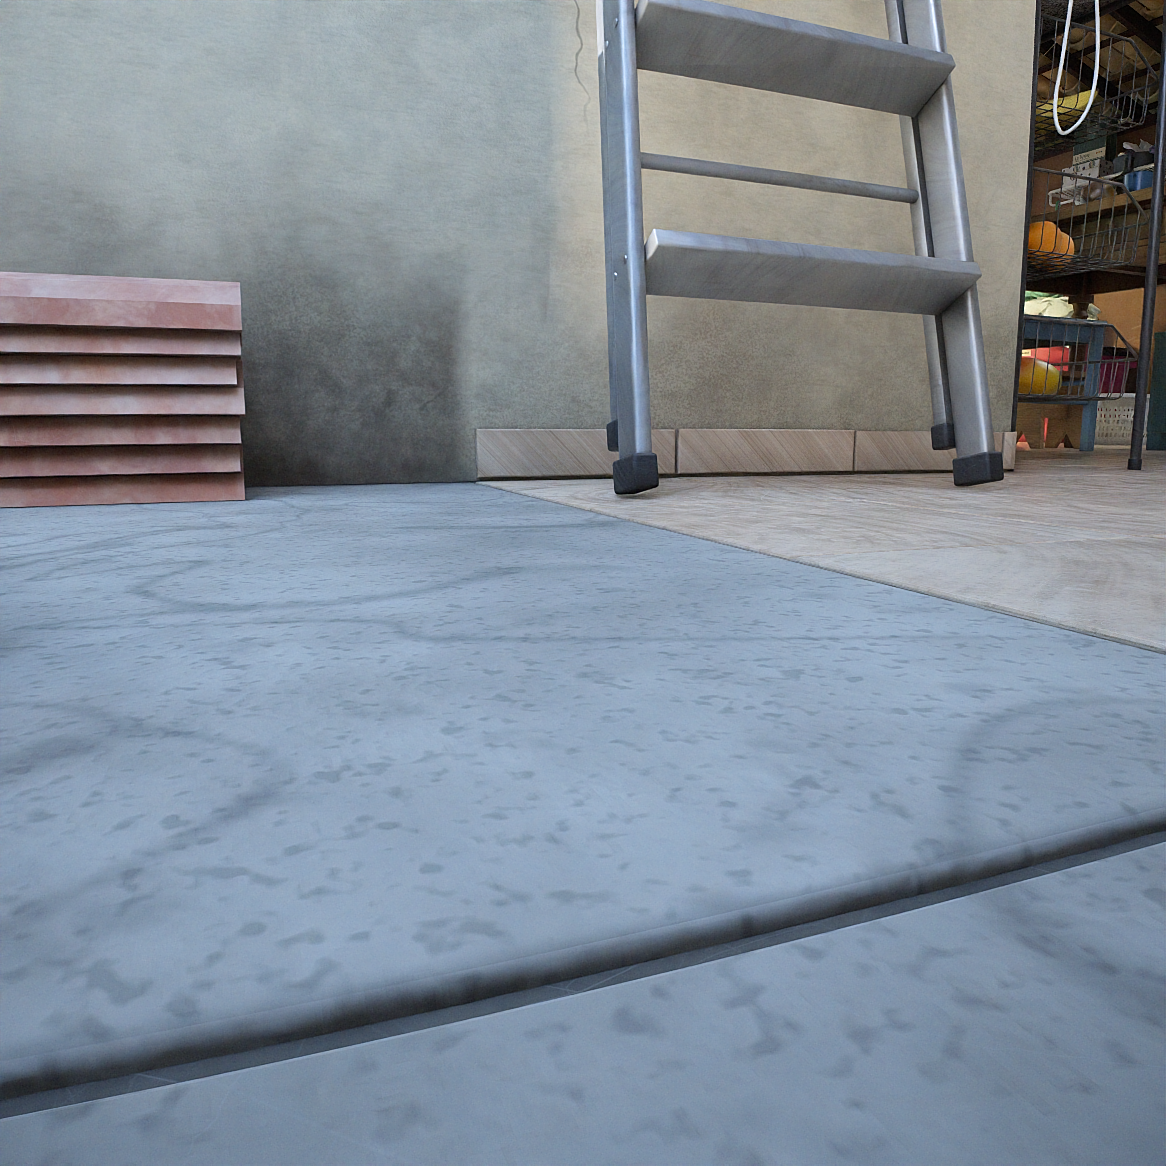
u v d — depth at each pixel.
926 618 0.319
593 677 0.243
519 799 0.163
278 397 1.009
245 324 0.984
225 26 0.926
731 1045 0.096
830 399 1.281
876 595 0.363
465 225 1.054
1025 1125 0.084
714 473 1.231
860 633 0.295
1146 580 0.399
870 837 0.147
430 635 0.291
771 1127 0.084
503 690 0.231
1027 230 1.385
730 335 1.206
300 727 0.201
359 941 0.117
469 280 1.066
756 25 0.878
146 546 0.507
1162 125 1.463
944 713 0.212
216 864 0.137
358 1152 0.081
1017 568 0.432
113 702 0.218
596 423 1.156
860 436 1.301
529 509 0.738
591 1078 0.091
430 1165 0.080
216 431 0.811
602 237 1.118
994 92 1.301
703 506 0.765
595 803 0.161
